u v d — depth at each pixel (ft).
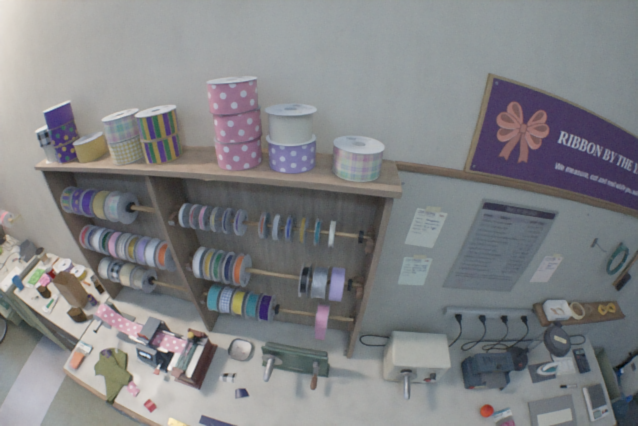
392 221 2.507
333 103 2.003
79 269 4.148
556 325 2.405
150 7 1.623
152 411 2.526
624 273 2.255
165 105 2.077
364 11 1.550
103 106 2.247
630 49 0.981
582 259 2.346
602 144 1.573
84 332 3.251
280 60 1.854
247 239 2.960
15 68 1.922
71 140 2.163
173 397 2.748
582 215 2.036
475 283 2.816
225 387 2.971
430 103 1.866
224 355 3.347
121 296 3.950
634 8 0.735
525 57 1.461
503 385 2.605
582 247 2.253
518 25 1.331
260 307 3.079
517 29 1.353
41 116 2.390
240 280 2.706
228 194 2.632
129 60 1.932
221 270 2.774
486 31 1.440
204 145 2.391
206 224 2.452
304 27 1.681
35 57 1.855
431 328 3.456
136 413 2.453
